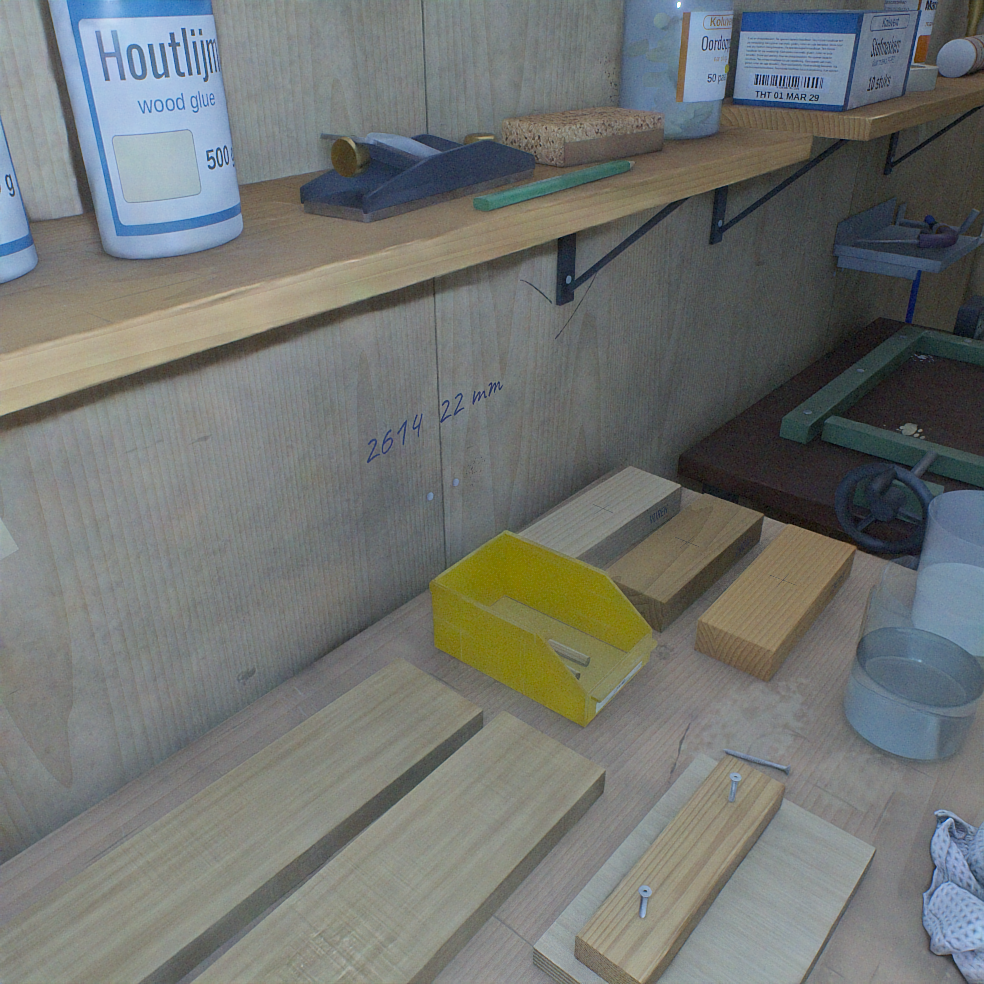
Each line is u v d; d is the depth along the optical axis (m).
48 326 0.329
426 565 0.865
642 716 0.703
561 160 0.611
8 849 0.603
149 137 0.386
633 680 0.740
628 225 0.945
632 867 0.537
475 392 0.835
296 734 0.656
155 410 0.581
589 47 0.800
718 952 0.510
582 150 0.618
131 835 0.606
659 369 1.106
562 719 0.701
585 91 0.816
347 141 0.471
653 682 0.737
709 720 0.698
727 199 1.099
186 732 0.694
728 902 0.538
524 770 0.624
